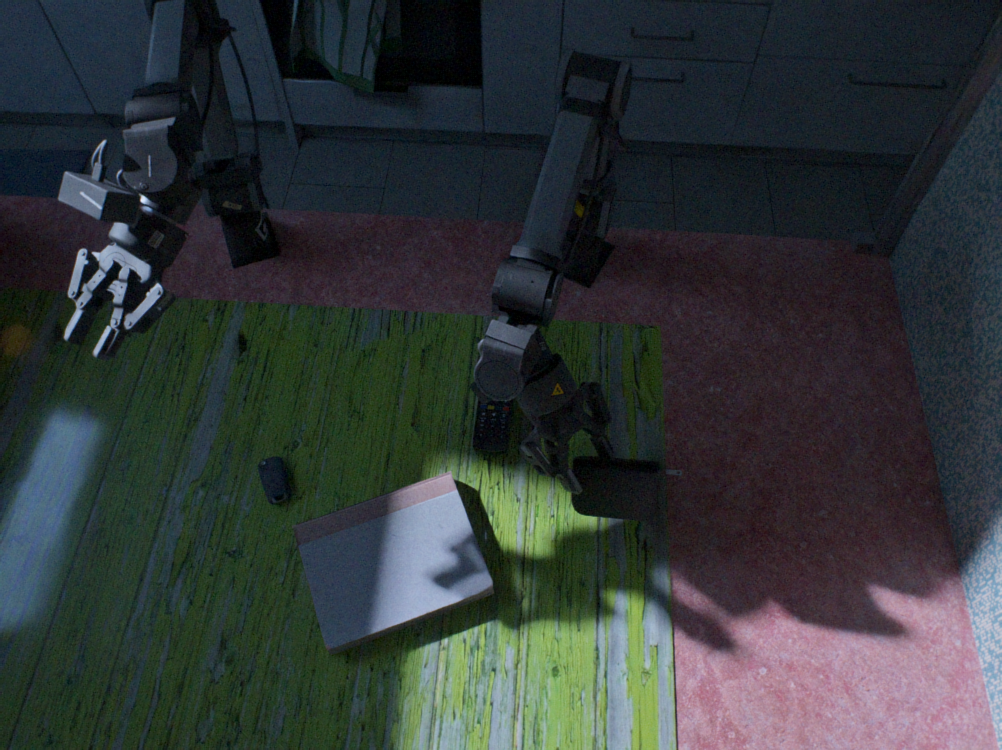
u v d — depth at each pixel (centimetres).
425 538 109.8
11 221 143.2
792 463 118.8
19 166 264.0
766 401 124.2
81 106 260.3
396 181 261.2
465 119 254.6
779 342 129.9
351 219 143.5
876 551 111.7
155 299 91.8
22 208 144.8
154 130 87.6
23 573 109.6
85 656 103.9
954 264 116.8
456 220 143.4
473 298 134.4
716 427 121.9
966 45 220.7
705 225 251.7
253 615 106.8
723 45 226.3
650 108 246.2
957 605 107.8
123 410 122.9
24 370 126.7
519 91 244.3
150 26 233.5
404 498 112.9
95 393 124.5
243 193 127.3
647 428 121.5
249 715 100.3
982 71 107.7
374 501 112.6
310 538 109.8
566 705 101.0
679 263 138.4
